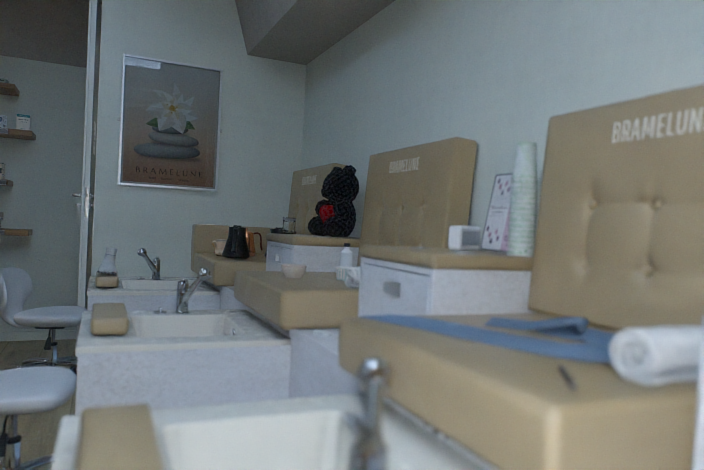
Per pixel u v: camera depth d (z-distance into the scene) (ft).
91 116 11.646
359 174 9.994
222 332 7.497
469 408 2.876
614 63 5.044
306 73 12.874
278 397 6.191
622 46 4.972
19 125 13.157
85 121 11.570
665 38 4.590
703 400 2.672
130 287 10.902
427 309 4.951
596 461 2.457
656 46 4.663
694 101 3.974
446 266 4.905
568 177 4.979
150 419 3.057
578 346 3.705
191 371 5.797
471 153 6.776
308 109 12.653
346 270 7.349
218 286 10.148
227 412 3.757
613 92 5.042
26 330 14.046
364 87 9.937
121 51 11.332
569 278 4.849
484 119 6.748
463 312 5.013
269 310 6.318
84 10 14.228
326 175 10.471
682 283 3.913
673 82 4.511
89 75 11.600
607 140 4.630
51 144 14.080
